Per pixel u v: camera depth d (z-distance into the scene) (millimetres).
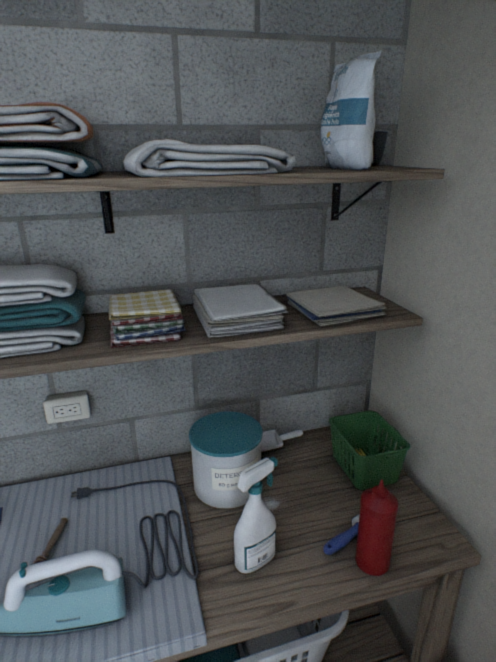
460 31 1025
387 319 1159
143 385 1348
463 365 1133
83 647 890
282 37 1118
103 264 1192
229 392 1440
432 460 1299
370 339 1517
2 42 972
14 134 798
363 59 963
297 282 1366
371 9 1150
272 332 1087
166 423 1417
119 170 1122
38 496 1274
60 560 906
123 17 1014
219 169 919
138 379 1337
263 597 994
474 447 1129
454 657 1309
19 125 801
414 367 1331
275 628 1033
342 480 1335
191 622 933
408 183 1262
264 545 1040
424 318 1261
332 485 1316
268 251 1305
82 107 1054
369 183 1316
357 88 971
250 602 984
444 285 1167
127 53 1040
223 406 1453
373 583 1023
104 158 1104
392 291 1396
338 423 1419
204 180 896
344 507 1237
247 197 1234
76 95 1042
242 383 1441
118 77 1052
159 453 1449
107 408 1343
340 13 1133
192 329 1110
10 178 818
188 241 1233
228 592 1006
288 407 1524
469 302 1089
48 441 1329
